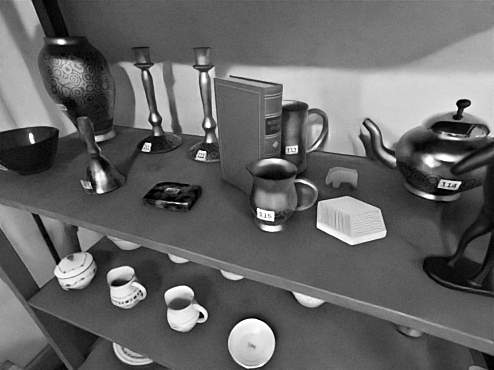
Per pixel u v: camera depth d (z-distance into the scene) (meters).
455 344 0.618
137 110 0.813
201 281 0.783
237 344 0.618
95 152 0.477
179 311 0.602
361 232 0.366
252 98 0.377
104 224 0.414
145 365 0.912
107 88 0.654
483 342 0.256
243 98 0.391
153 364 0.919
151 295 0.746
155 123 0.641
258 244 0.369
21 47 0.861
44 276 1.280
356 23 0.511
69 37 0.591
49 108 0.956
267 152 0.399
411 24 0.483
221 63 0.646
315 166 0.561
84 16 0.722
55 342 0.850
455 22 0.463
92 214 0.437
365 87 0.558
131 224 0.413
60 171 0.572
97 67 0.624
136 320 0.684
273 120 0.377
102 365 0.952
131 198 0.475
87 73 0.609
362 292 0.299
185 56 0.671
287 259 0.344
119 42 0.721
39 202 0.472
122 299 0.677
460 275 0.306
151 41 0.685
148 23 0.665
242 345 0.618
